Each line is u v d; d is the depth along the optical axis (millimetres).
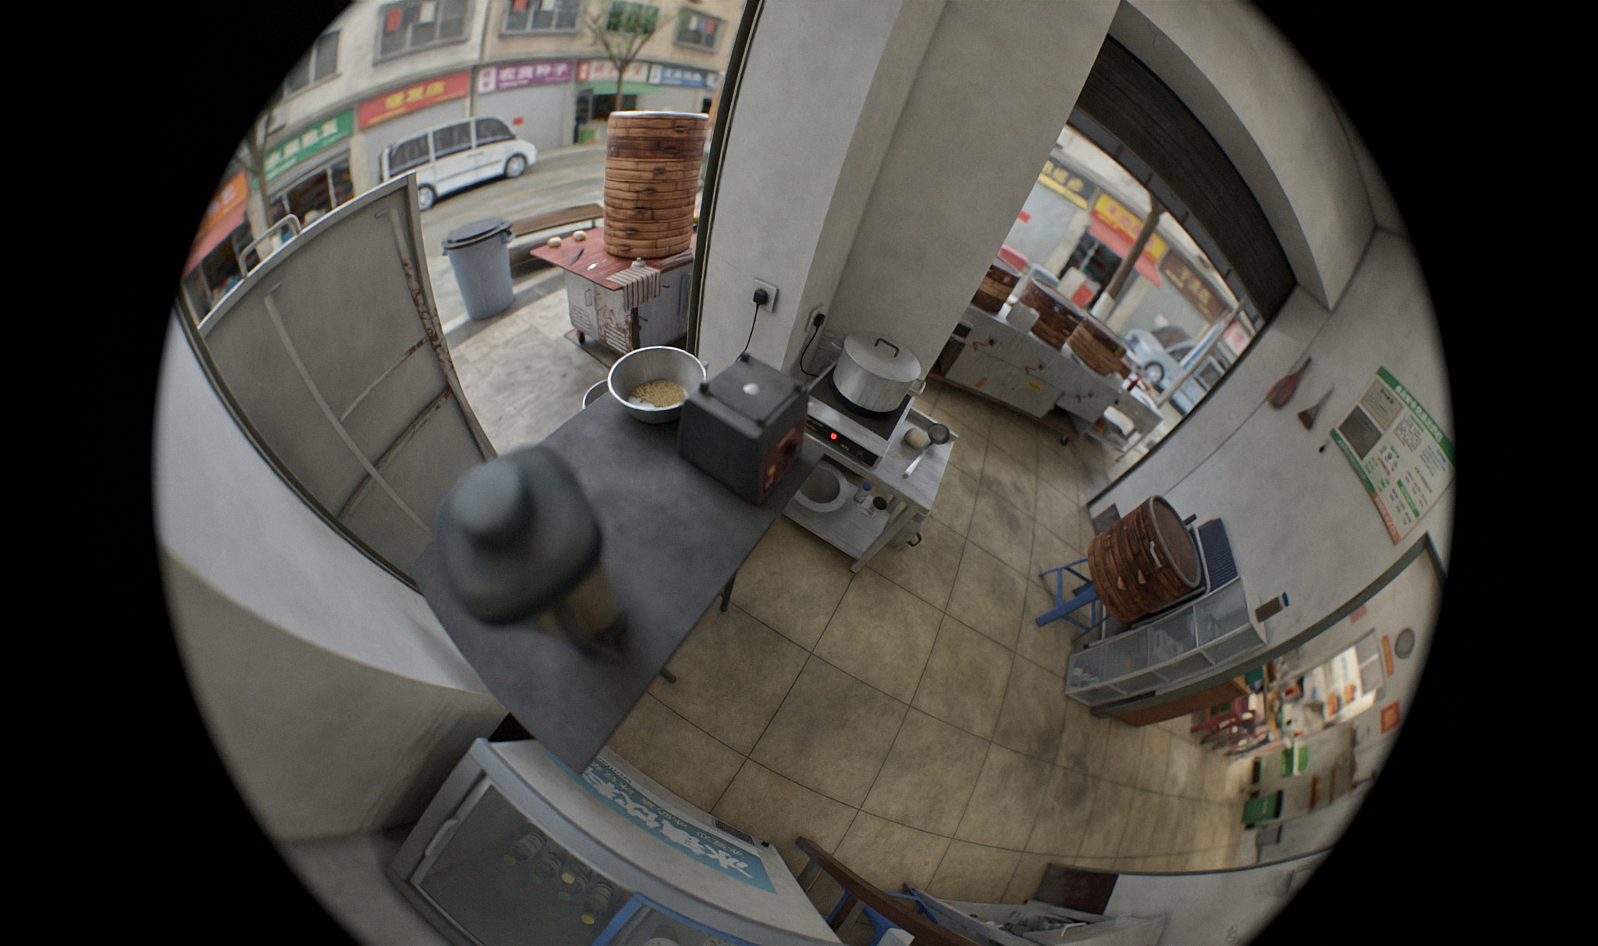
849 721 1236
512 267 2543
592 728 438
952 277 1100
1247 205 517
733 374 709
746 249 957
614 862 309
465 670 506
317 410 312
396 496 546
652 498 726
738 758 1059
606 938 191
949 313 1211
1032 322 2150
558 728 416
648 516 700
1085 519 2378
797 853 855
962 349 2586
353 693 170
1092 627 1540
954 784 1115
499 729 584
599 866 294
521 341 1986
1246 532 929
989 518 2088
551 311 2245
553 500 291
